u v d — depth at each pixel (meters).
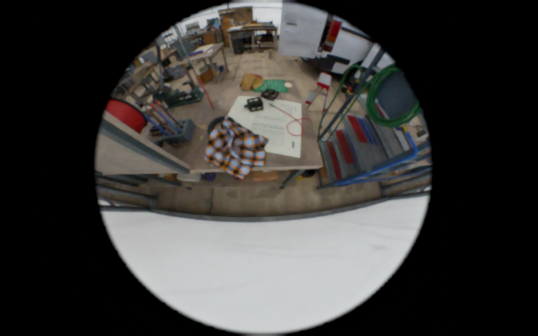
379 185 1.260
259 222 1.084
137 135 0.181
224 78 2.252
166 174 1.033
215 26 2.548
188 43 3.053
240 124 0.483
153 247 0.292
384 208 0.752
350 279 0.152
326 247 0.355
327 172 1.039
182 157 0.443
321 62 1.729
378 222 0.467
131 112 0.179
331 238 0.436
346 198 1.217
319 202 1.213
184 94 0.564
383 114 0.489
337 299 0.112
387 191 1.219
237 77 2.242
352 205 1.120
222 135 0.419
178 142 0.459
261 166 0.426
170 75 2.349
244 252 0.379
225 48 3.574
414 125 0.563
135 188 1.245
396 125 0.316
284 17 1.010
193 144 0.467
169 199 1.212
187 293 0.134
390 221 0.408
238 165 0.422
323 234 0.522
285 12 0.931
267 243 0.482
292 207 1.200
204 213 1.167
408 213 0.402
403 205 0.617
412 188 1.205
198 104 0.579
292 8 0.859
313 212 1.089
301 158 0.438
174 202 1.200
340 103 1.911
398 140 0.416
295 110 0.540
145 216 0.787
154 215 0.936
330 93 2.035
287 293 0.155
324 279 0.179
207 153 0.405
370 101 0.422
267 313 0.109
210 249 0.381
